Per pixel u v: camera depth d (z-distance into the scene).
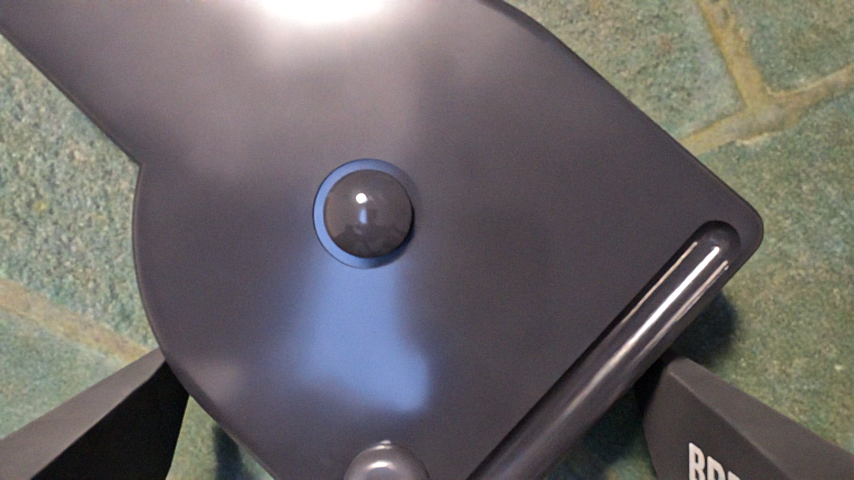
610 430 0.136
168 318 0.109
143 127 0.111
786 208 0.136
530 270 0.106
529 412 0.106
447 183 0.107
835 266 0.135
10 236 0.139
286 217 0.109
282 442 0.107
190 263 0.109
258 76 0.110
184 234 0.110
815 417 0.135
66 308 0.138
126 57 0.112
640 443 0.136
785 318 0.136
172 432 0.117
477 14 0.108
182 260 0.110
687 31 0.136
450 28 0.108
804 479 0.081
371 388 0.106
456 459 0.105
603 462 0.136
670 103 0.136
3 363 0.139
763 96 0.136
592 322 0.105
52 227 0.138
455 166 0.107
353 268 0.108
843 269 0.135
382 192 0.105
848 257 0.135
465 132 0.107
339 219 0.105
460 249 0.107
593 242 0.105
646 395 0.120
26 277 0.139
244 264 0.109
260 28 0.111
